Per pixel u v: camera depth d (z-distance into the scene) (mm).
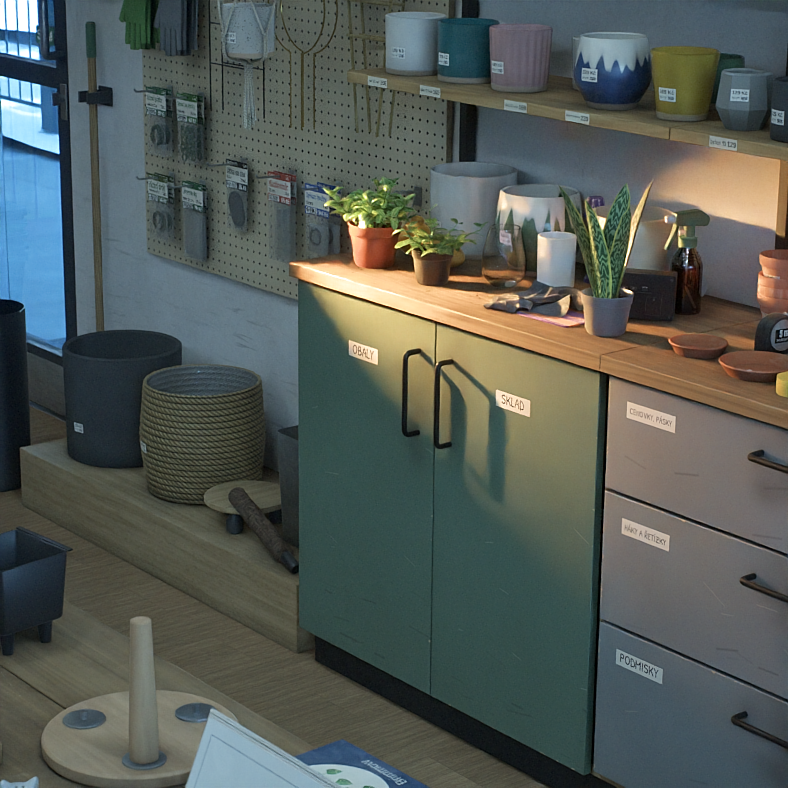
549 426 3547
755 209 3700
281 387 4986
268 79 4772
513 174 4080
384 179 3960
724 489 3245
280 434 4489
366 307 3900
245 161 4899
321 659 4316
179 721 2270
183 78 5052
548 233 3848
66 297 5830
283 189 4730
